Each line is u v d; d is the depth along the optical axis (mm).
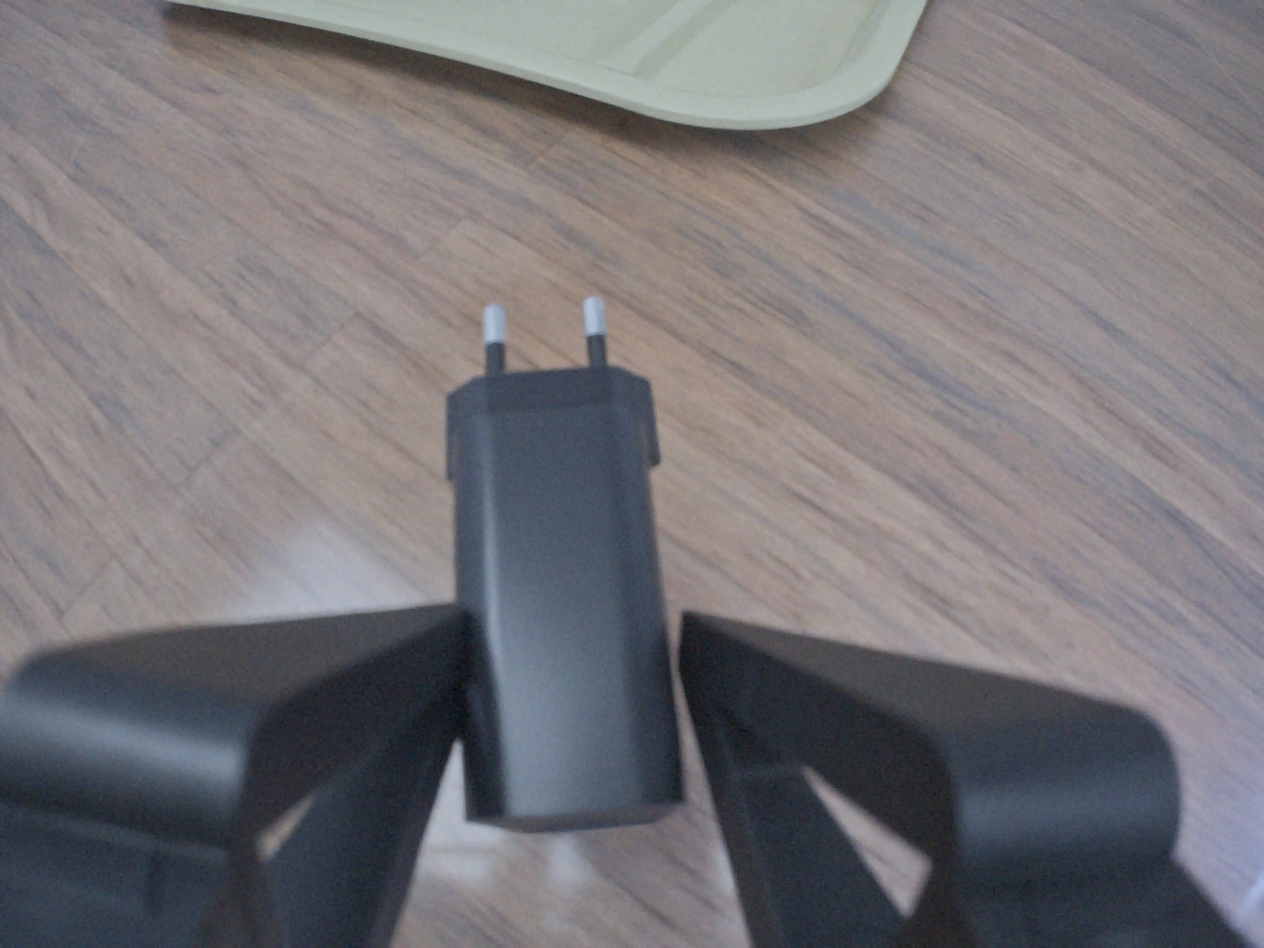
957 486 210
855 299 235
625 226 245
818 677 71
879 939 75
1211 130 288
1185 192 267
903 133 269
